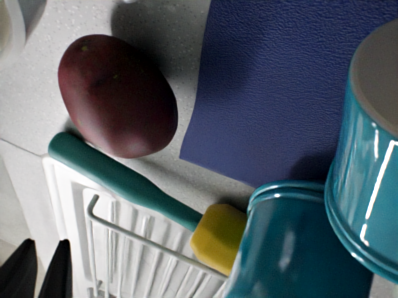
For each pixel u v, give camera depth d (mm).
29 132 498
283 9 258
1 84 441
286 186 336
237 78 313
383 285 468
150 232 603
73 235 712
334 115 307
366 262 233
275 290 294
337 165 235
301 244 307
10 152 559
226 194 444
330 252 305
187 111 365
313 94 299
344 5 242
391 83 192
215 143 382
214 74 318
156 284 772
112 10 309
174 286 743
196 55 313
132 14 305
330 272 299
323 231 311
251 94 321
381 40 210
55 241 783
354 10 242
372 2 235
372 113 184
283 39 274
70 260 149
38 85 417
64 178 553
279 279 297
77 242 732
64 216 659
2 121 502
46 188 608
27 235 4431
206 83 329
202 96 341
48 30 351
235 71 309
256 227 334
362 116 187
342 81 282
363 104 188
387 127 179
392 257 221
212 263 434
